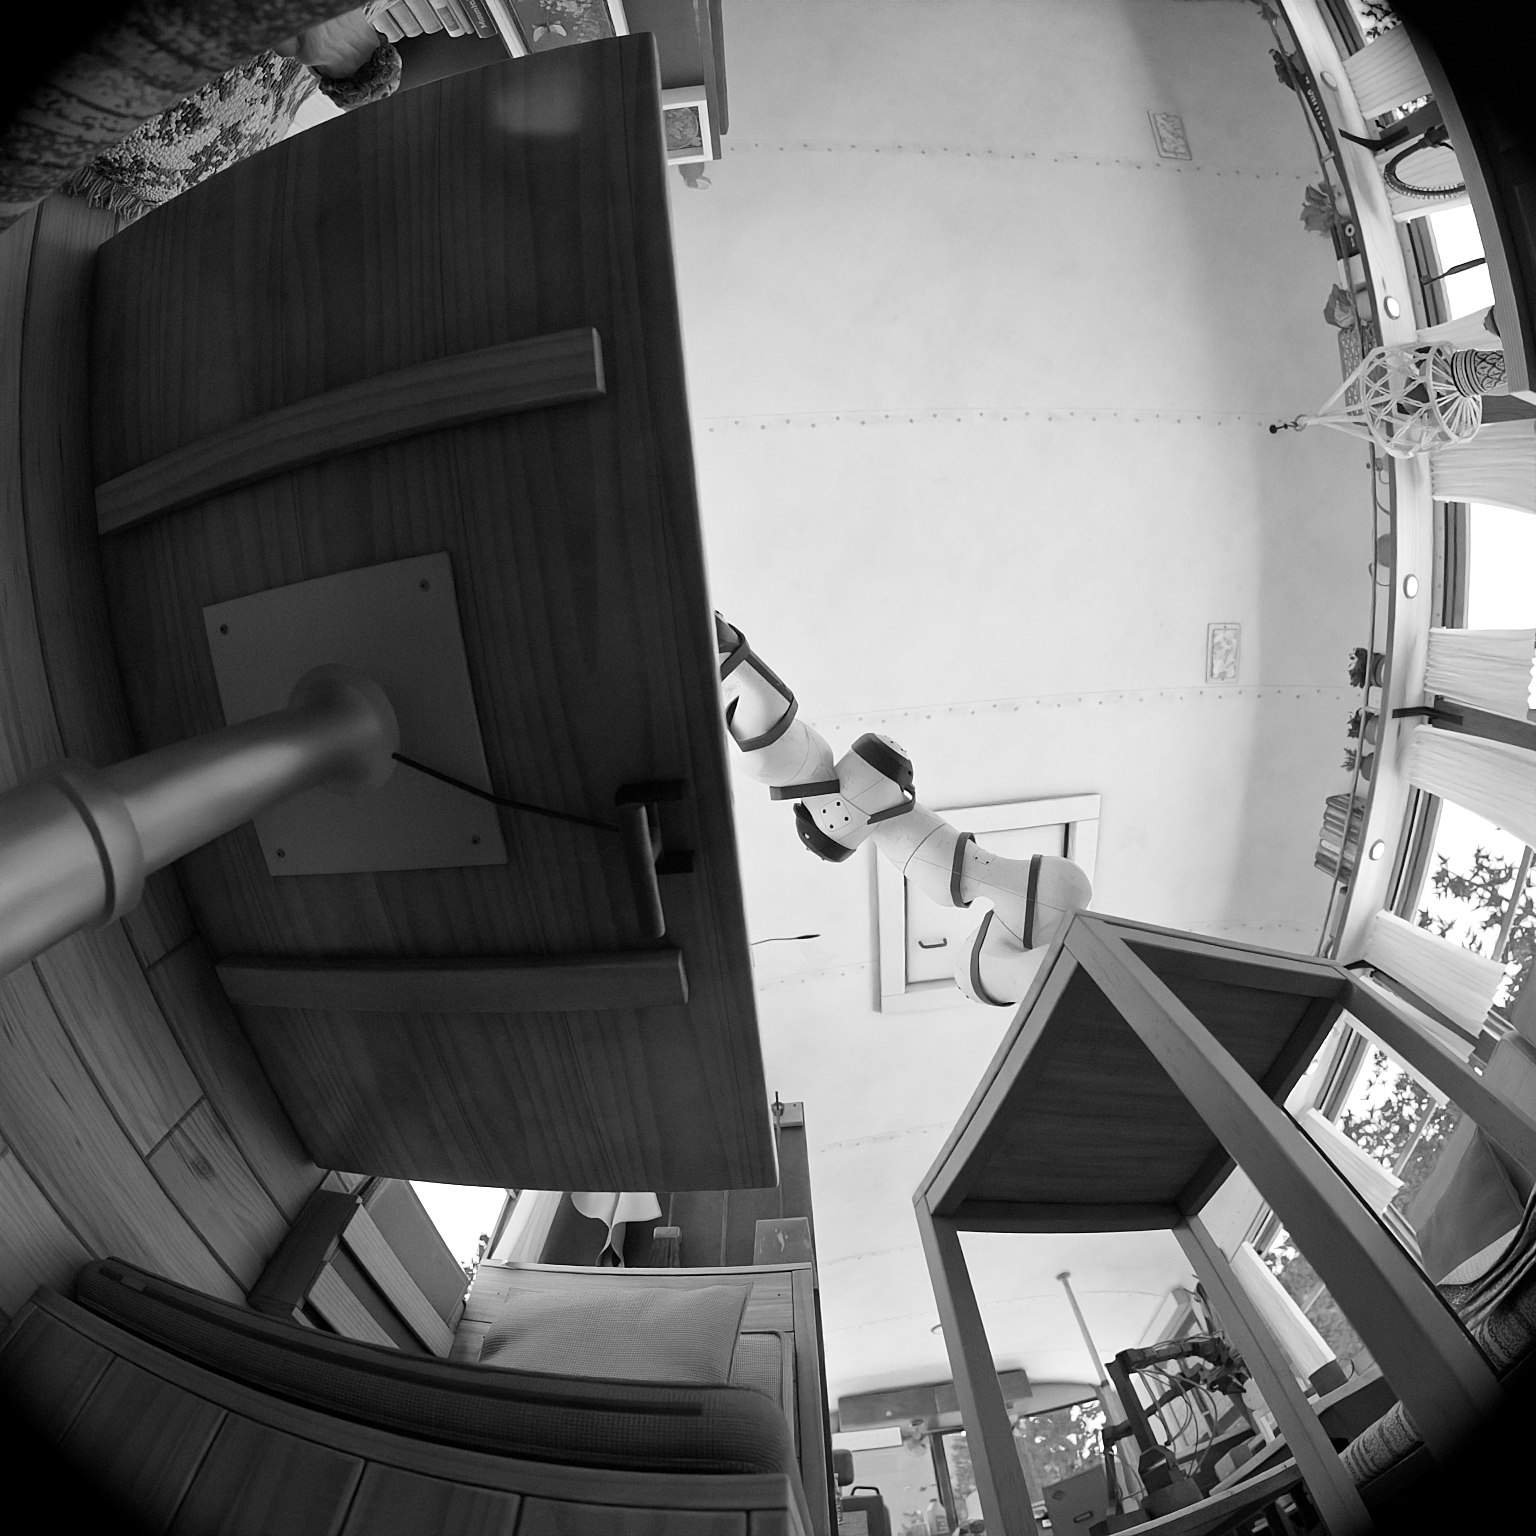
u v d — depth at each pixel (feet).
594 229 1.047
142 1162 1.105
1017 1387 8.286
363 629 1.252
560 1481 0.602
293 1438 0.579
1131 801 5.585
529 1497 0.571
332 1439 0.598
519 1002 1.449
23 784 0.543
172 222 0.955
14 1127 0.768
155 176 0.946
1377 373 3.359
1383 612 4.231
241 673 1.273
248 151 1.146
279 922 1.474
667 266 1.074
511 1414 0.701
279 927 1.479
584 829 1.394
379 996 1.454
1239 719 5.169
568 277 1.075
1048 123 3.899
